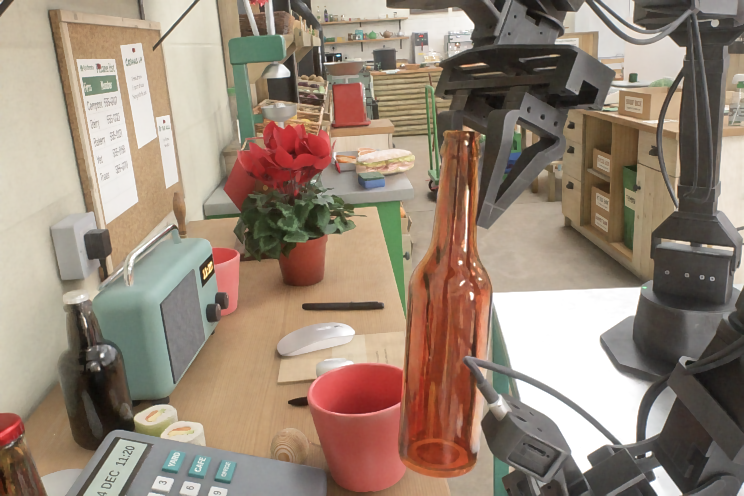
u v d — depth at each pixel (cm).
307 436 74.4
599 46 1073.0
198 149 194.5
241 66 196.9
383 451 62.2
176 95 172.9
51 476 66.5
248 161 113.7
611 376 81.4
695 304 80.3
